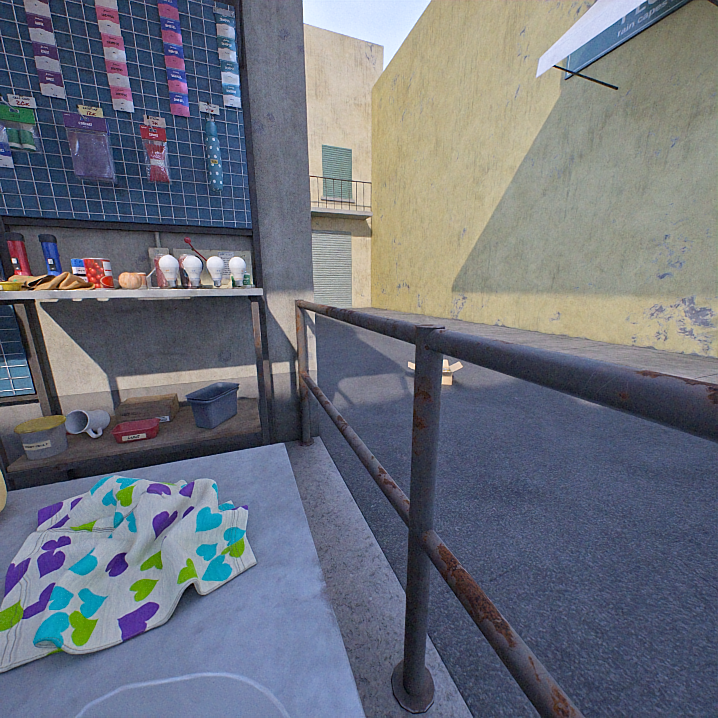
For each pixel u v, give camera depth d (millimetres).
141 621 301
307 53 8871
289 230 1547
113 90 1169
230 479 530
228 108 1314
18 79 1084
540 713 342
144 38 1175
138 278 1061
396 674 709
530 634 795
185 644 285
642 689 685
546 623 820
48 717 238
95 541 348
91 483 522
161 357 1467
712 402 195
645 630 802
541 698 343
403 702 661
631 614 841
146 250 1357
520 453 1649
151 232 1350
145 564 363
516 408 2251
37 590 330
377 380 2947
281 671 265
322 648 281
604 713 647
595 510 1229
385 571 972
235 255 1408
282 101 1417
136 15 1154
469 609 446
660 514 1205
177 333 1469
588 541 1081
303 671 265
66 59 1115
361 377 3048
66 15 1092
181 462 583
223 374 1583
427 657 746
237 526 405
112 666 269
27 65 1084
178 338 1475
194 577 317
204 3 1214
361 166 10074
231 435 1230
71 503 448
